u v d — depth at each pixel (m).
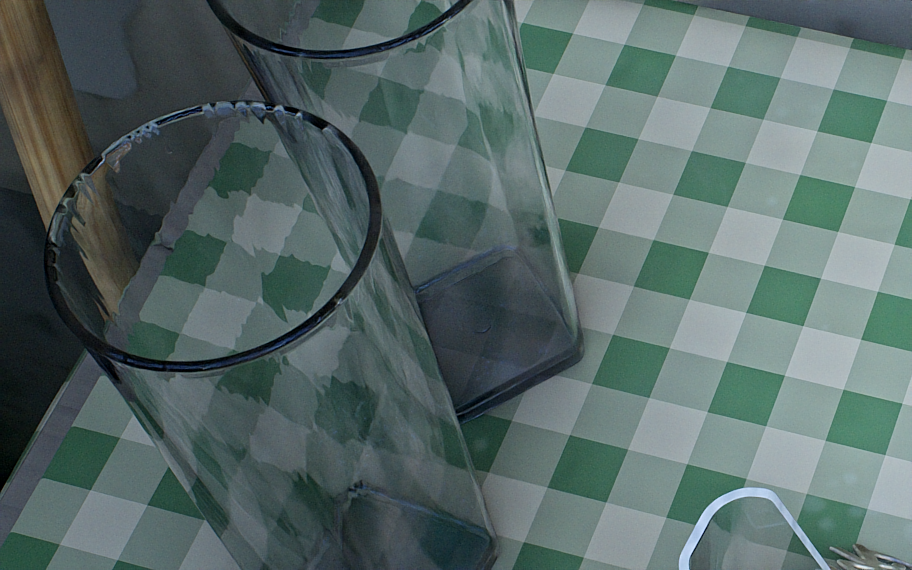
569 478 0.588
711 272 0.626
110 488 0.589
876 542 0.576
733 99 0.663
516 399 0.603
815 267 0.627
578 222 0.637
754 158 0.650
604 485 0.587
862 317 0.616
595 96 0.664
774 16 0.746
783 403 0.601
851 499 0.583
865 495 0.584
